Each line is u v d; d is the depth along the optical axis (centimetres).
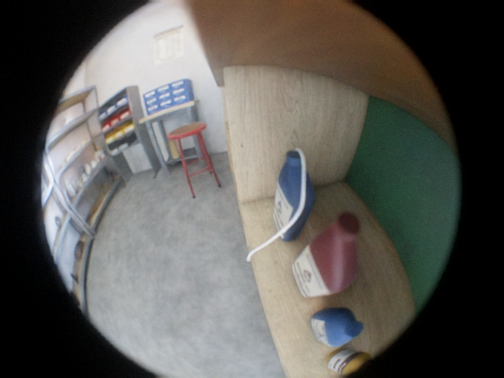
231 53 11.1
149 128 106.7
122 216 99.8
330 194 46.7
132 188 136.9
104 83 51.2
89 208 85.6
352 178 47.5
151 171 165.1
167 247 81.0
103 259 55.6
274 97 25.7
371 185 37.2
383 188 31.3
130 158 148.6
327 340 8.6
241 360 24.1
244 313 50.5
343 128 34.3
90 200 90.4
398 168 23.4
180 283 61.9
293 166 25.2
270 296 23.4
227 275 68.9
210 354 25.7
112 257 61.6
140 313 35.3
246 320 47.0
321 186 50.4
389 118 21.7
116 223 91.5
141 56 60.3
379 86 10.6
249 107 26.4
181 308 48.6
